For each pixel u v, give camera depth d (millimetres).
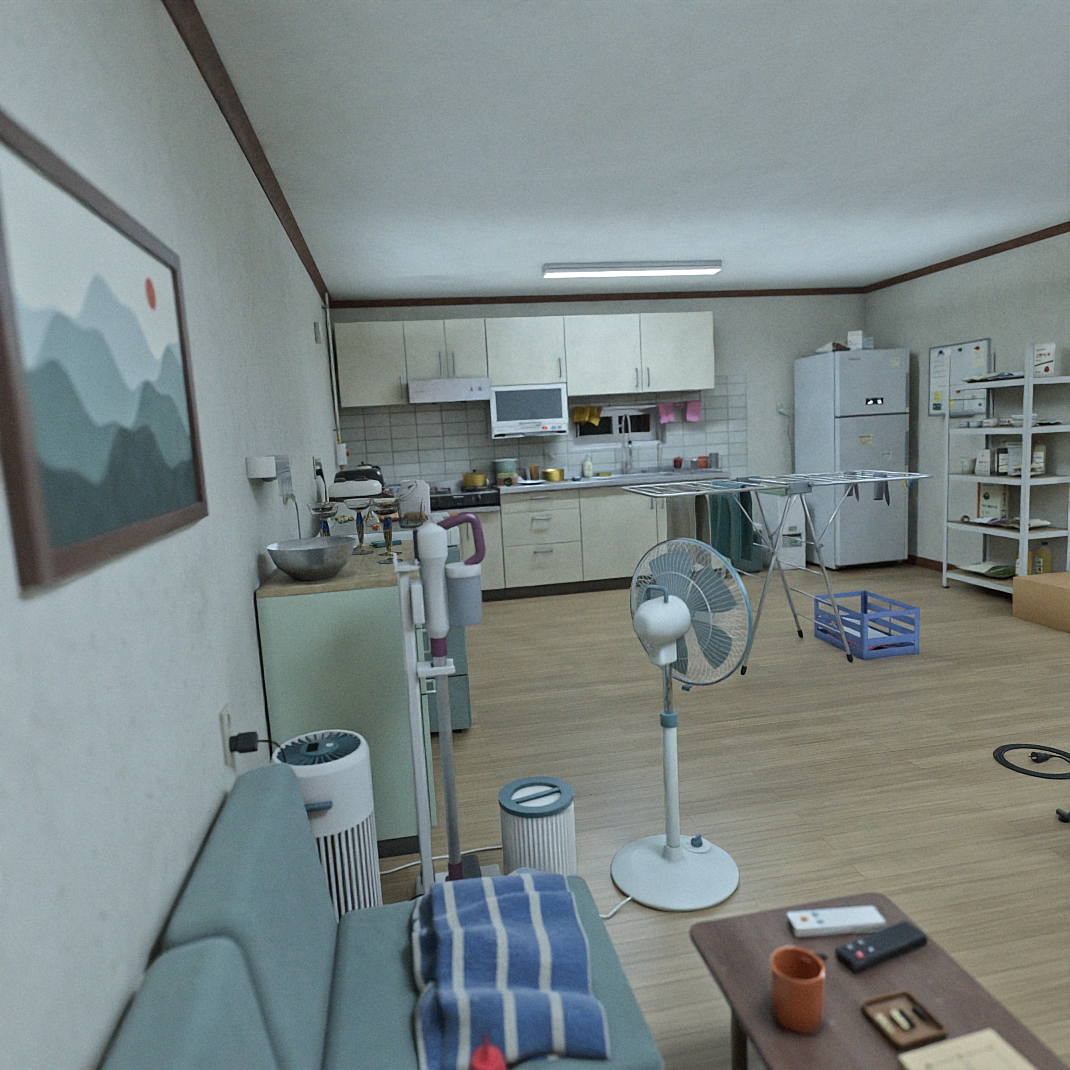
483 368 5593
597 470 6157
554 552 5623
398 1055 1316
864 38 2104
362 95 2278
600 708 3381
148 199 1445
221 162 2167
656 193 3423
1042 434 4766
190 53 1884
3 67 909
